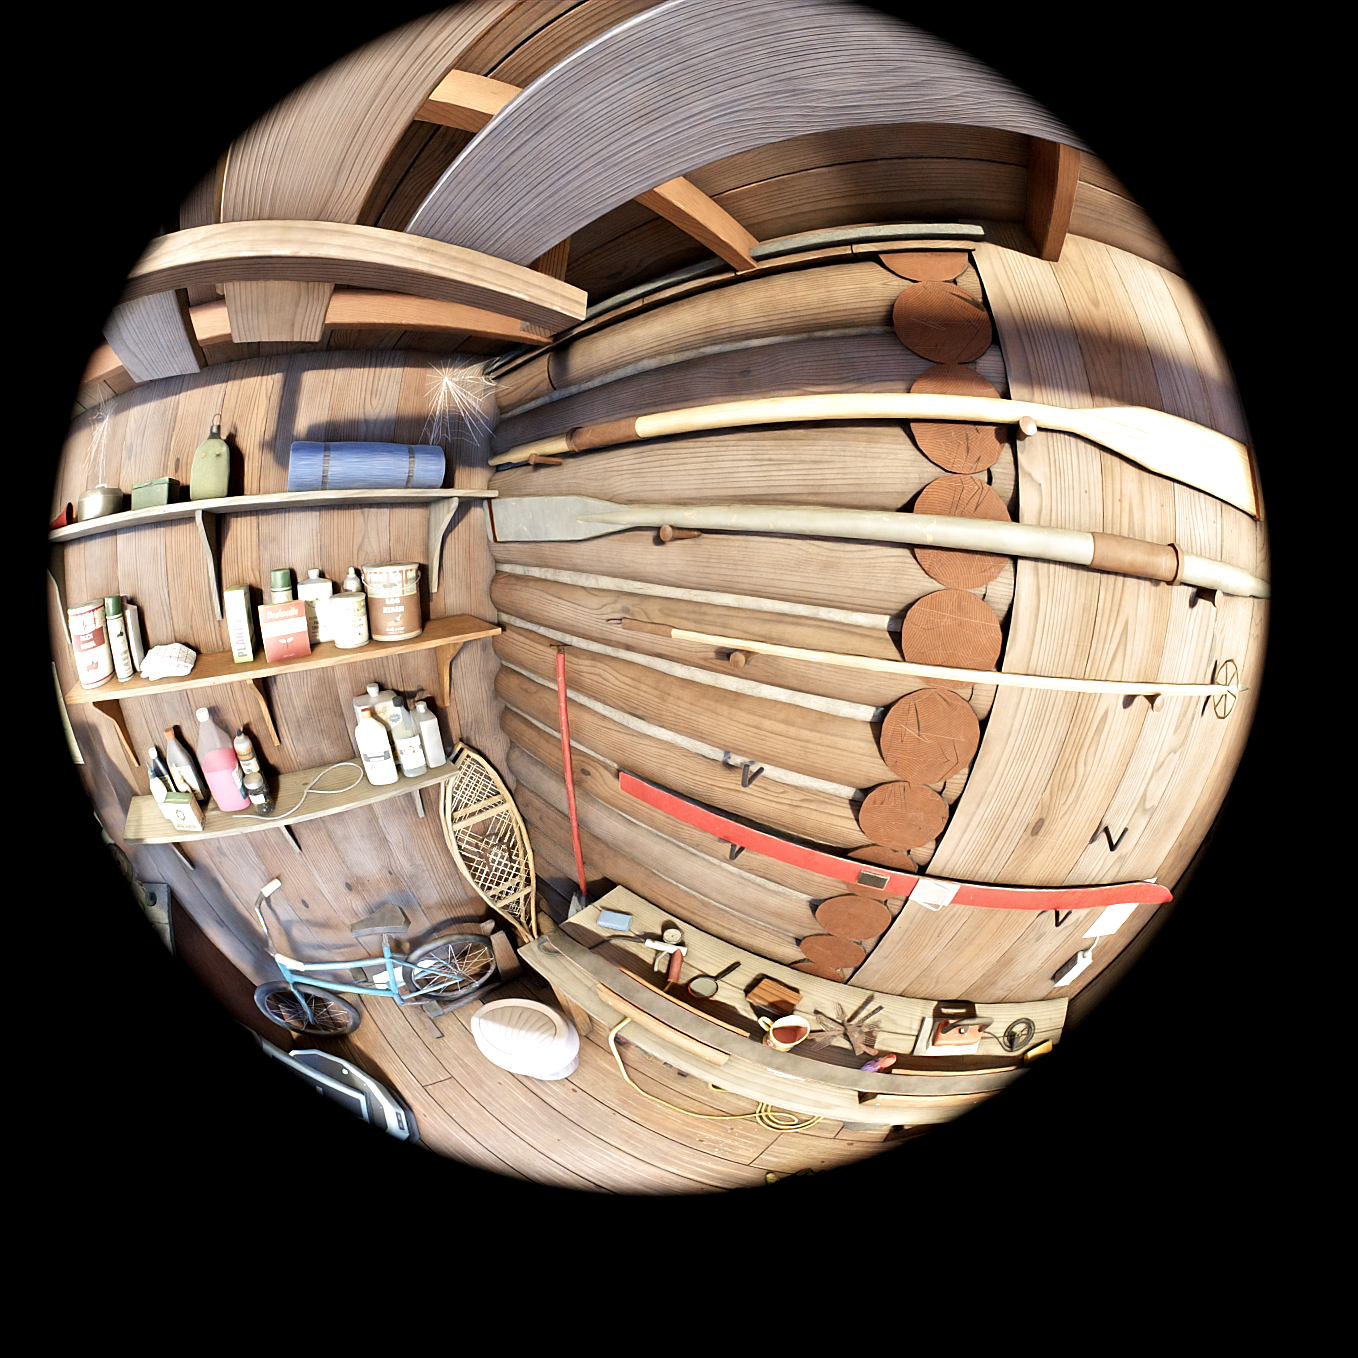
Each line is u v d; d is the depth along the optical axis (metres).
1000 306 0.344
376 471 0.802
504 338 0.863
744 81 0.069
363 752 0.809
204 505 0.411
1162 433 0.171
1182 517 0.171
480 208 0.170
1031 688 0.397
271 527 0.702
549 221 0.202
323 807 0.656
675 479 0.797
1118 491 0.272
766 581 0.698
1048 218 0.150
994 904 0.355
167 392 0.302
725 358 0.698
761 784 0.748
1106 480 0.286
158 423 0.305
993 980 0.294
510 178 0.146
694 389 0.740
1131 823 0.193
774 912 0.712
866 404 0.497
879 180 0.314
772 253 0.539
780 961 0.697
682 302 0.739
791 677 0.678
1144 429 0.200
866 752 0.592
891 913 0.528
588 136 0.117
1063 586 0.360
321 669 0.850
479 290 0.243
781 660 0.683
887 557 0.554
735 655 0.635
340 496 0.700
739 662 0.630
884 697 0.572
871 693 0.586
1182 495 0.164
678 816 0.818
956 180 0.232
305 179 0.063
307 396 0.717
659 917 0.895
